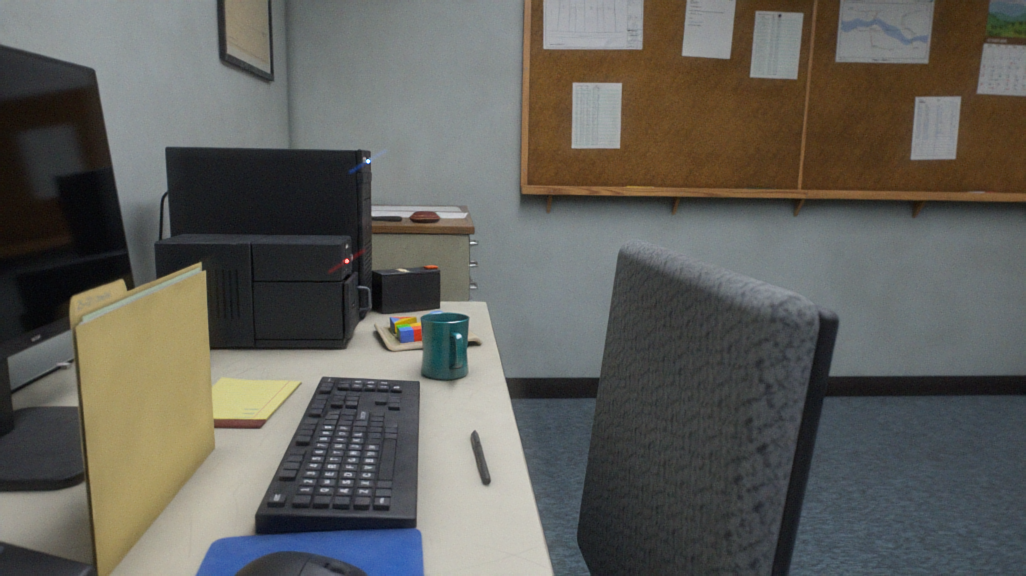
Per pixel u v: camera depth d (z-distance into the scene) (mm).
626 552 768
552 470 2642
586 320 3398
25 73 890
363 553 653
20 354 1185
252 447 897
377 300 1706
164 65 1775
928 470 2702
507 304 3356
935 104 3325
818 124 3302
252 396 1076
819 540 2179
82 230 989
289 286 1335
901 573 2009
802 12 3208
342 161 1551
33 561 574
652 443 724
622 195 3211
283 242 1325
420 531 693
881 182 3372
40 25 1239
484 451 898
